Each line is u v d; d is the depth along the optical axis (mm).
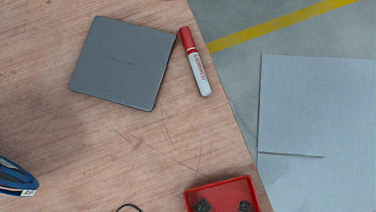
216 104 556
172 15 599
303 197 1251
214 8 1458
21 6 622
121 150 549
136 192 532
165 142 547
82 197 536
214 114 553
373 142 1281
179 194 527
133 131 555
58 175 546
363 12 1411
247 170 529
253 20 1433
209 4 1463
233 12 1448
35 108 575
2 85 588
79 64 573
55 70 588
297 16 1423
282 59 1378
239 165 532
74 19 609
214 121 550
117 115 563
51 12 615
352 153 1277
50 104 575
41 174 548
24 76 589
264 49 1400
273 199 1256
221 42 1418
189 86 566
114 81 562
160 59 566
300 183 1263
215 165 534
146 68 563
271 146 1300
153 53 569
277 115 1326
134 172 539
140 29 581
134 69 564
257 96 1357
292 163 1281
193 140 545
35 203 538
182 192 528
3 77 591
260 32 1417
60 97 576
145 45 573
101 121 562
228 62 1397
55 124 566
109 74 565
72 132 561
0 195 544
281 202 1251
